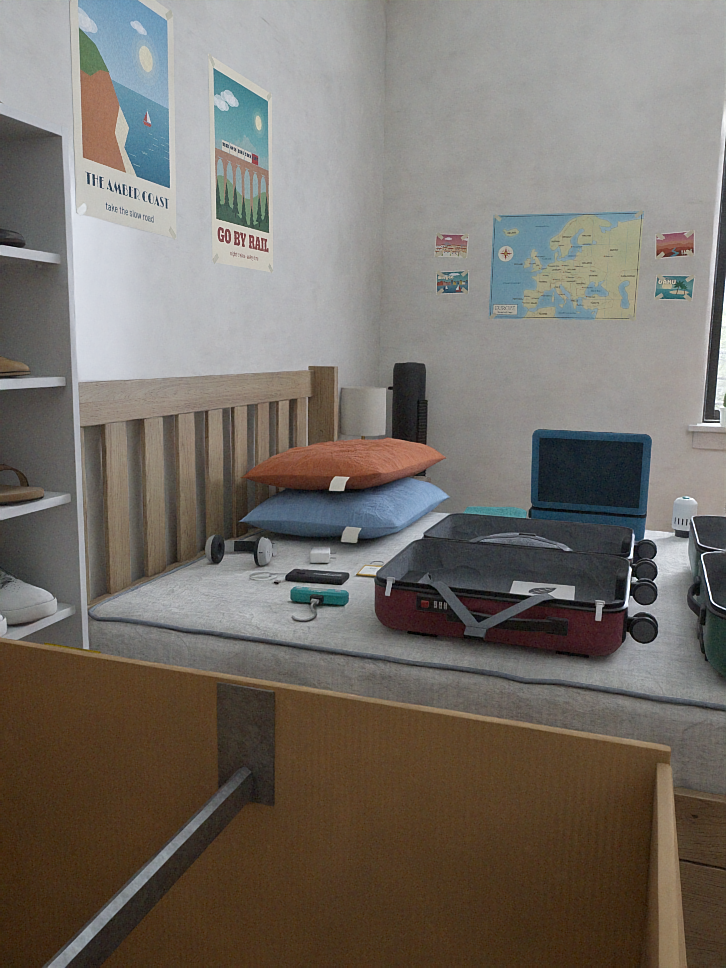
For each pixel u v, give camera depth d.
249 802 0.537
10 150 1.303
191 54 2.163
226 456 2.492
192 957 0.572
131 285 1.984
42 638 1.428
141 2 1.944
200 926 0.566
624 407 3.500
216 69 2.284
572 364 3.544
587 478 2.371
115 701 0.561
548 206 3.482
